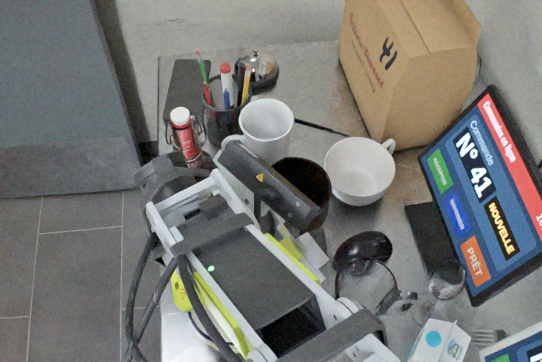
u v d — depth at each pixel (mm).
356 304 383
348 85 1068
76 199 2016
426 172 872
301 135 1006
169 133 1017
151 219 556
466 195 794
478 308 821
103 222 1962
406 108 888
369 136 1001
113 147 1818
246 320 405
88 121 1708
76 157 1848
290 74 1087
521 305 819
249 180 638
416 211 906
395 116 896
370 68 925
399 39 815
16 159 1833
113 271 1859
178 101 1046
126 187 2009
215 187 579
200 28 1653
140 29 1631
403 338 801
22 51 1456
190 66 1094
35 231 1948
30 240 1929
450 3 849
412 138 961
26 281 1844
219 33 1676
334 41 1134
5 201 2020
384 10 851
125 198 2013
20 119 1676
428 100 886
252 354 368
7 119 1671
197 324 777
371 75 932
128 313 503
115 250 1901
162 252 593
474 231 772
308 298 406
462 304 825
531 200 694
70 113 1672
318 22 1678
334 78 1079
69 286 1832
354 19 956
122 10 1567
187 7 1585
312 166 821
